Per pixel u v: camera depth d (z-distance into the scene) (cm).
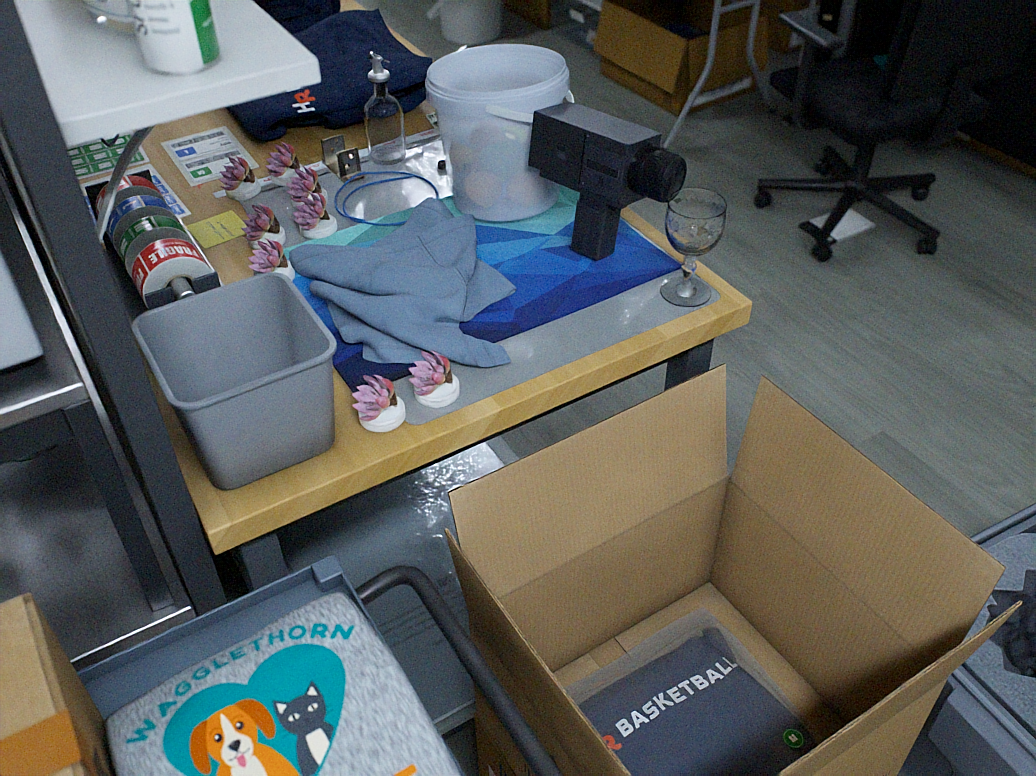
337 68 172.2
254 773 85.2
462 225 142.5
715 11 320.0
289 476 109.3
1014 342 265.1
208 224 148.0
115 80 81.8
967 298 279.9
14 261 100.9
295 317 112.2
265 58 84.7
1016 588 158.3
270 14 200.1
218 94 81.7
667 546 151.1
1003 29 248.6
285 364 119.5
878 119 267.7
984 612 155.0
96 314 84.1
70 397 86.9
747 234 305.7
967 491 225.6
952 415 244.3
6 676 77.6
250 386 98.2
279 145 166.1
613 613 154.2
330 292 128.6
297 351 116.0
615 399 250.2
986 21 244.4
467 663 101.5
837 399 249.2
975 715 143.0
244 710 88.0
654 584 156.2
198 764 85.0
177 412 104.3
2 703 75.8
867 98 276.5
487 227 145.7
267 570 116.1
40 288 97.4
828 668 145.4
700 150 345.6
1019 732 139.9
